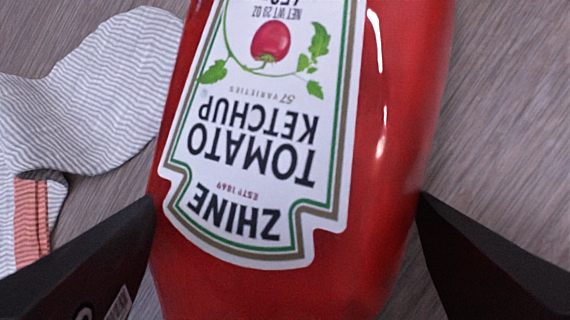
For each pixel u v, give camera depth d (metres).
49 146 0.188
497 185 0.130
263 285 0.110
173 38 0.189
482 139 0.133
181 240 0.123
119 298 0.104
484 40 0.137
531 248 0.124
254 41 0.115
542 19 0.130
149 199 0.122
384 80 0.100
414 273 0.137
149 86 0.191
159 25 0.193
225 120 0.118
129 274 0.109
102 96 0.203
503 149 0.130
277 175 0.109
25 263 0.207
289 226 0.107
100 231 0.102
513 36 0.133
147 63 0.193
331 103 0.104
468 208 0.132
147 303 0.180
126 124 0.194
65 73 0.217
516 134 0.129
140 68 0.195
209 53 0.122
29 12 0.243
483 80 0.135
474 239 0.096
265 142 0.112
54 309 0.080
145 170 0.190
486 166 0.132
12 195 0.217
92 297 0.093
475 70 0.137
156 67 0.190
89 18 0.220
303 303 0.105
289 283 0.107
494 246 0.093
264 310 0.110
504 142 0.130
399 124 0.100
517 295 0.081
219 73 0.120
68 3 0.229
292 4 0.111
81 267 0.088
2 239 0.215
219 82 0.120
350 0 0.104
